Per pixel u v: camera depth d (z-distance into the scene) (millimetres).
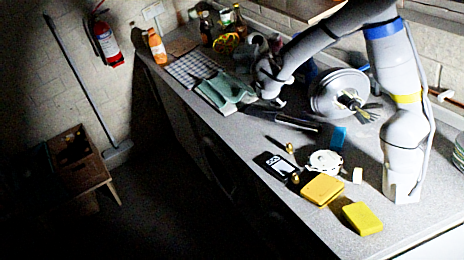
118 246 2625
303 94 1724
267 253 2168
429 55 1288
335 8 1395
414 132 1028
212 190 2644
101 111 2908
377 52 980
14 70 2581
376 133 1425
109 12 2529
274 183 1448
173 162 2995
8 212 2689
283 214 1607
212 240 2367
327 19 966
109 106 2901
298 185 1401
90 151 2932
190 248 2389
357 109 1387
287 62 1059
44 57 2584
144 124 3064
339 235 1212
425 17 1273
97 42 2617
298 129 1590
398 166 1122
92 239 2764
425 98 1002
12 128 2805
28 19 2430
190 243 2415
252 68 1135
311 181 1354
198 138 2421
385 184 1210
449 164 1233
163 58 2400
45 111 2796
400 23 953
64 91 2749
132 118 3007
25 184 2946
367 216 1187
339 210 1271
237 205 2014
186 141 2742
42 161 3002
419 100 1019
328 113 1503
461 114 1285
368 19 923
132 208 2823
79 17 2500
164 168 2987
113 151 3034
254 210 2051
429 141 1059
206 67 2168
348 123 1509
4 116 2740
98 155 2835
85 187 2714
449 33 1184
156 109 3016
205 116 1887
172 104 2549
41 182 2597
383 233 1164
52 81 2687
